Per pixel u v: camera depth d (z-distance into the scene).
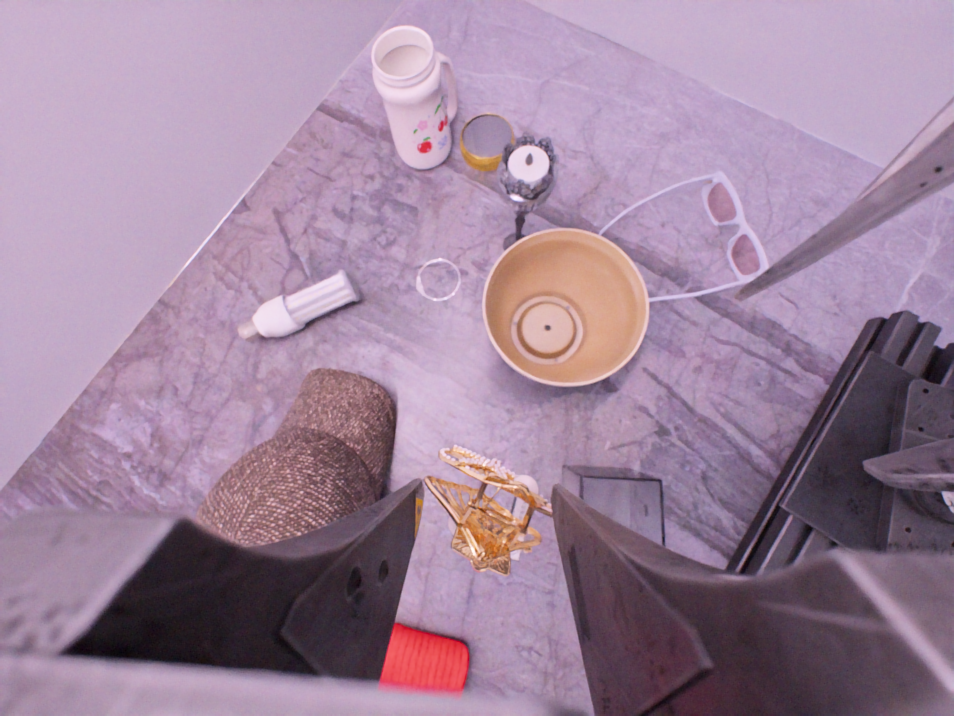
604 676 0.082
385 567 0.092
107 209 0.375
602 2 0.460
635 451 0.398
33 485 0.445
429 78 0.366
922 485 0.074
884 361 0.351
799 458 0.370
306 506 0.290
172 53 0.348
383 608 0.096
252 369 0.449
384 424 0.399
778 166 0.443
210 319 0.466
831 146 0.442
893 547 0.315
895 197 0.063
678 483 0.389
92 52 0.304
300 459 0.310
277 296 0.464
